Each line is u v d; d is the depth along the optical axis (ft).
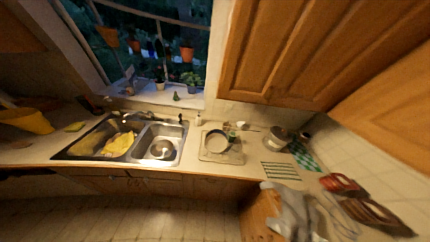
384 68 2.052
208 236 4.123
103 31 3.399
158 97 4.029
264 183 2.760
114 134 3.922
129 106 4.007
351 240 2.335
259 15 1.573
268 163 3.181
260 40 1.742
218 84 2.300
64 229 4.047
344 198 2.840
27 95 3.943
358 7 1.566
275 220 2.300
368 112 2.037
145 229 4.079
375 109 1.984
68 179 3.254
